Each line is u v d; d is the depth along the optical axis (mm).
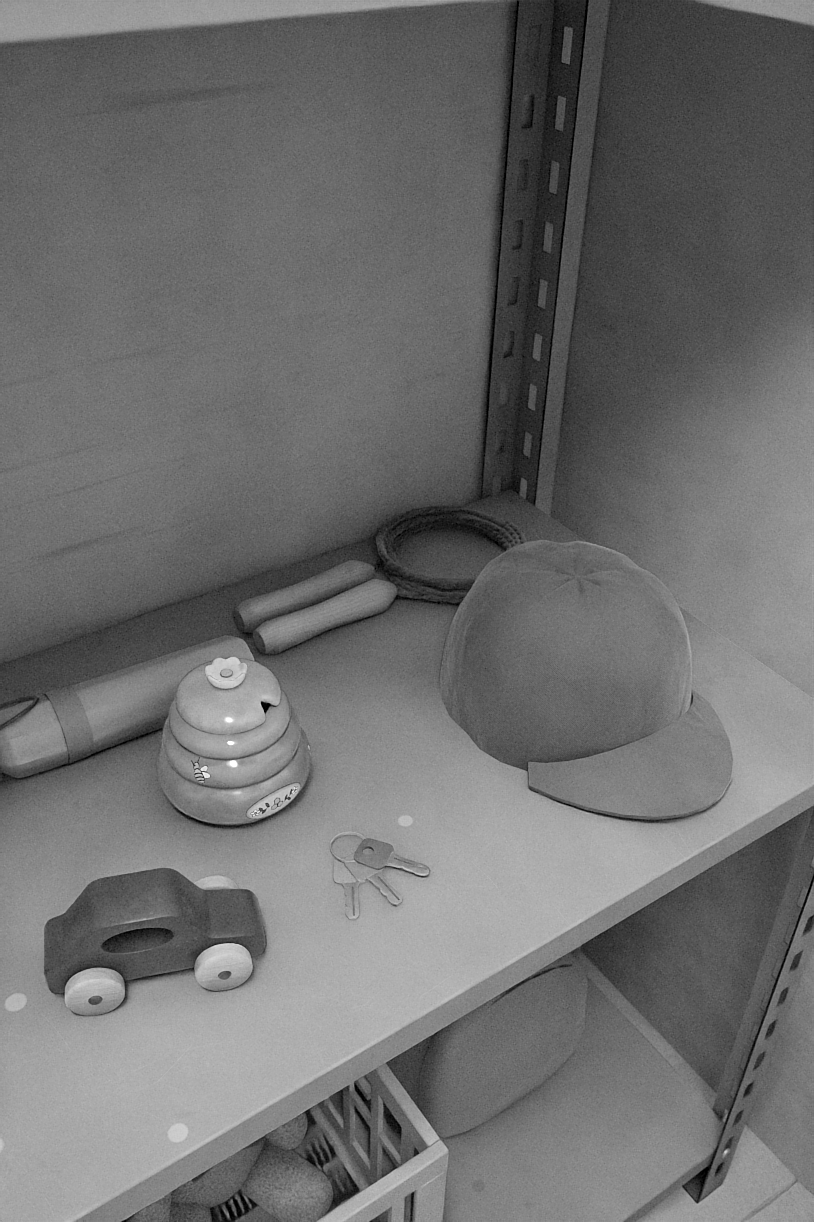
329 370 955
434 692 884
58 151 742
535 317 1024
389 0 329
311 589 950
